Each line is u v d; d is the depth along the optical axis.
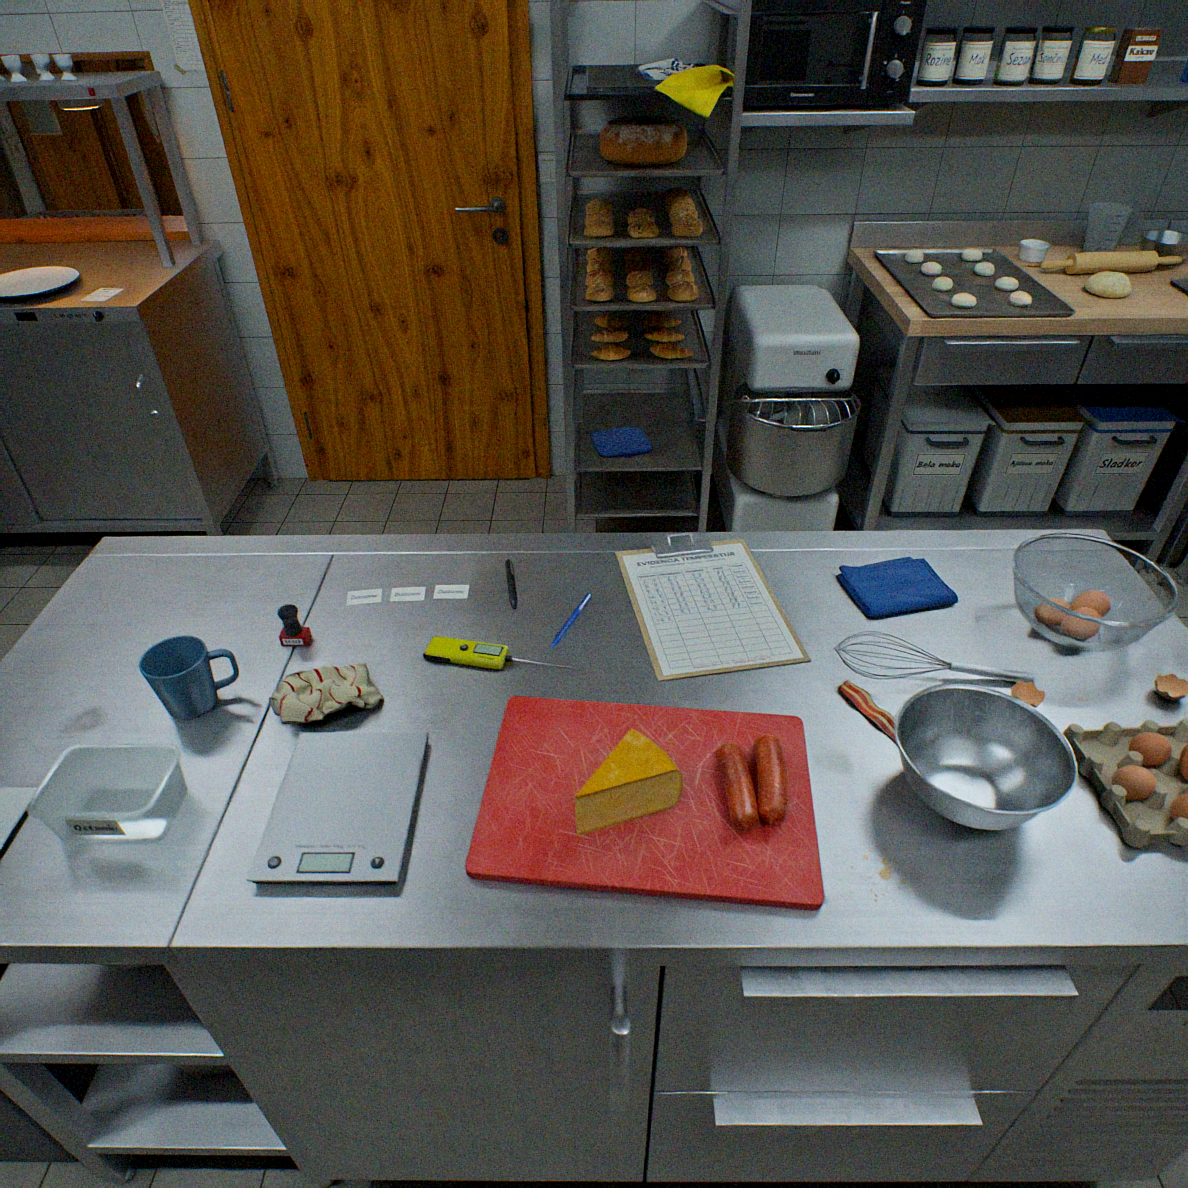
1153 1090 1.117
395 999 0.972
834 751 1.078
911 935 0.878
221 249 2.850
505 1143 1.254
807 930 0.884
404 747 1.073
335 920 0.901
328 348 3.057
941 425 2.625
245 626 1.293
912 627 1.268
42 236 2.831
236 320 3.025
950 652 1.223
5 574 2.935
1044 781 0.981
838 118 2.257
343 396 3.174
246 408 3.082
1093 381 2.404
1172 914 0.891
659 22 2.456
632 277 2.488
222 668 1.219
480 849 0.953
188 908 0.914
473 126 2.603
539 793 1.015
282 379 3.166
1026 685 1.142
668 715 1.113
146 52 2.498
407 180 2.702
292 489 3.364
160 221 2.526
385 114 2.584
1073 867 0.938
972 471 2.872
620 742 0.982
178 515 2.820
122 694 1.179
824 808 1.008
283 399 3.217
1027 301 2.321
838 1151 1.266
